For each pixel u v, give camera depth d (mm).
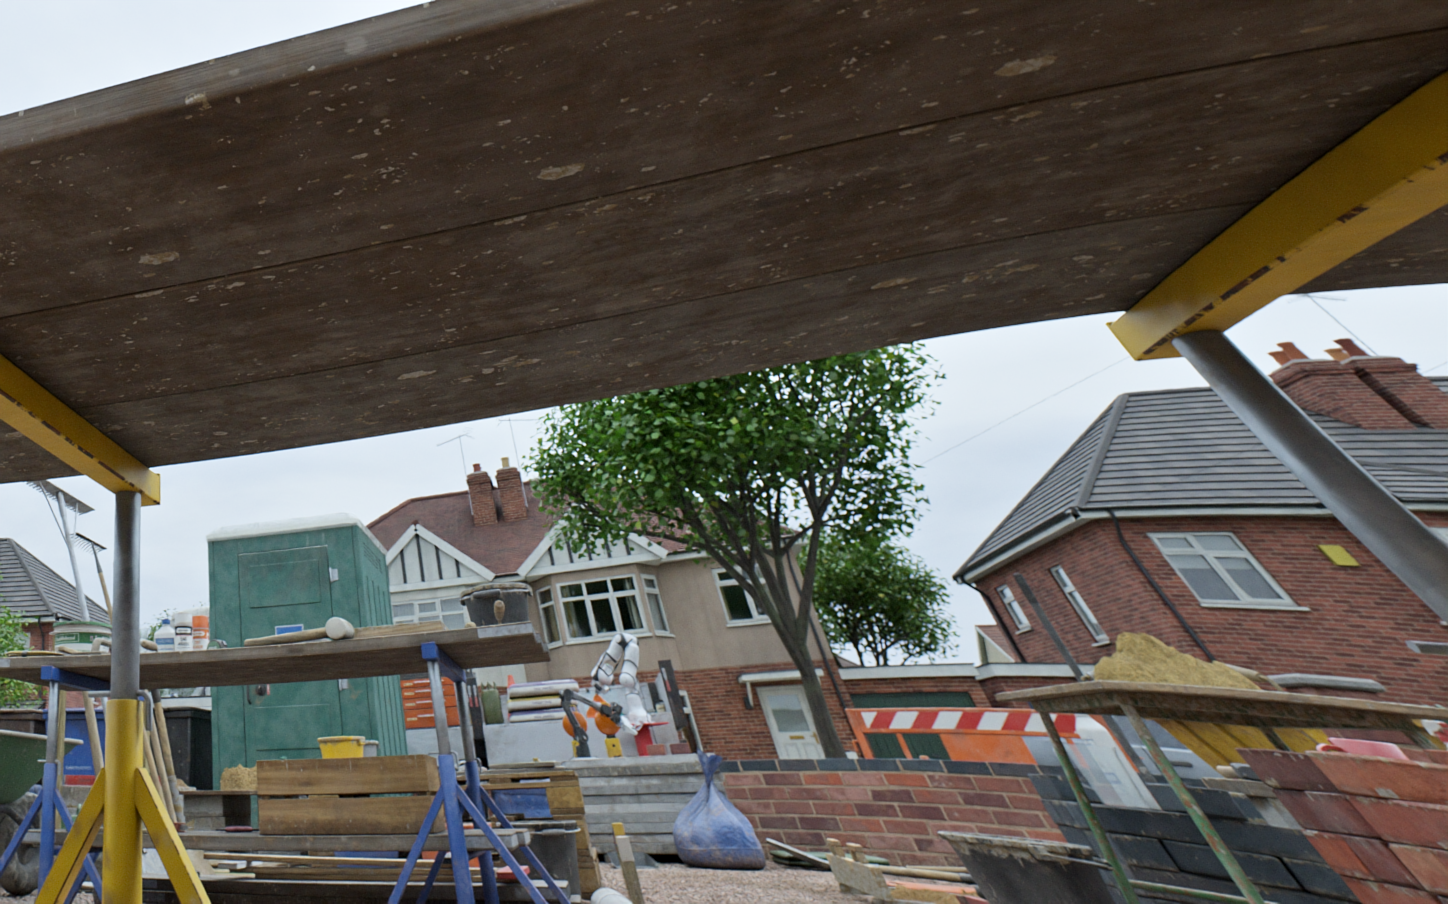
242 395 995
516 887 2582
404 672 2980
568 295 818
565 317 853
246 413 1036
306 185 683
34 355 919
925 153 647
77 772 6504
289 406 1020
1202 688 2266
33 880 3602
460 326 865
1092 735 2943
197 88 618
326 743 4160
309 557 6442
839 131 627
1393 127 598
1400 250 750
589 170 666
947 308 851
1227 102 596
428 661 2470
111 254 762
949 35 547
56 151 653
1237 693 2249
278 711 5890
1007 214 714
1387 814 1845
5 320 860
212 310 838
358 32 591
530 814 5174
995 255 768
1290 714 2247
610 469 13086
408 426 1073
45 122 656
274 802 2514
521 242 745
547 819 3836
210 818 4281
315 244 748
